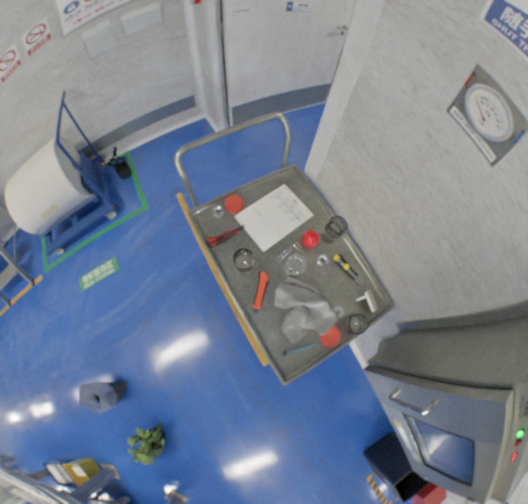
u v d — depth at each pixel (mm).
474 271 459
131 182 1841
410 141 484
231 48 1210
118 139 1787
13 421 973
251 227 970
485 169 318
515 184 250
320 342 844
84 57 859
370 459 1130
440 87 307
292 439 1308
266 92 1782
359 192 797
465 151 348
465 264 484
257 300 863
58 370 1320
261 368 1456
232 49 1222
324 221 996
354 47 428
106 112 1459
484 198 354
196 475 1179
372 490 1130
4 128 738
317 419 1356
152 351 1447
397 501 1038
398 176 590
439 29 173
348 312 882
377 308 879
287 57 1482
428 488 689
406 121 458
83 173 1179
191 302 1565
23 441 905
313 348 836
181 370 1423
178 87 1652
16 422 988
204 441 1277
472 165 348
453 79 259
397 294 851
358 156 702
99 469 1061
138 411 1306
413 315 797
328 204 1040
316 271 927
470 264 467
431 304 677
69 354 1375
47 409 1180
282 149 2002
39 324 1413
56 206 1243
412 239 654
